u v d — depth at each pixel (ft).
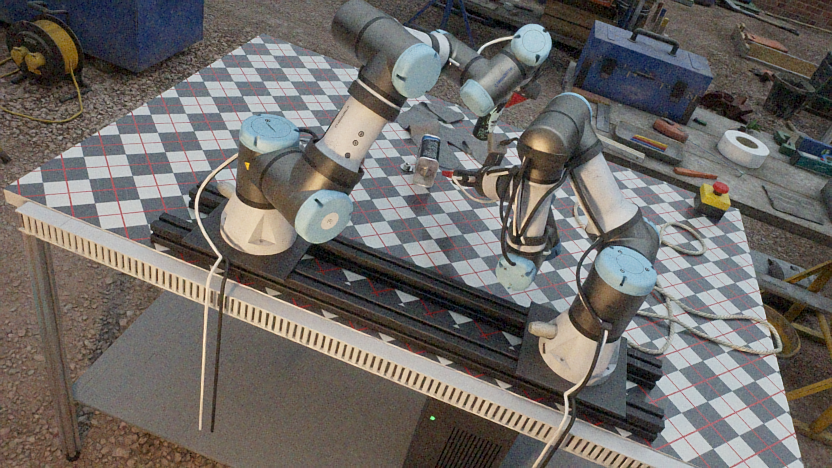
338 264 3.693
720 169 6.705
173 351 5.379
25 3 9.571
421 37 3.257
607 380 3.337
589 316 3.099
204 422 4.948
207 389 5.181
